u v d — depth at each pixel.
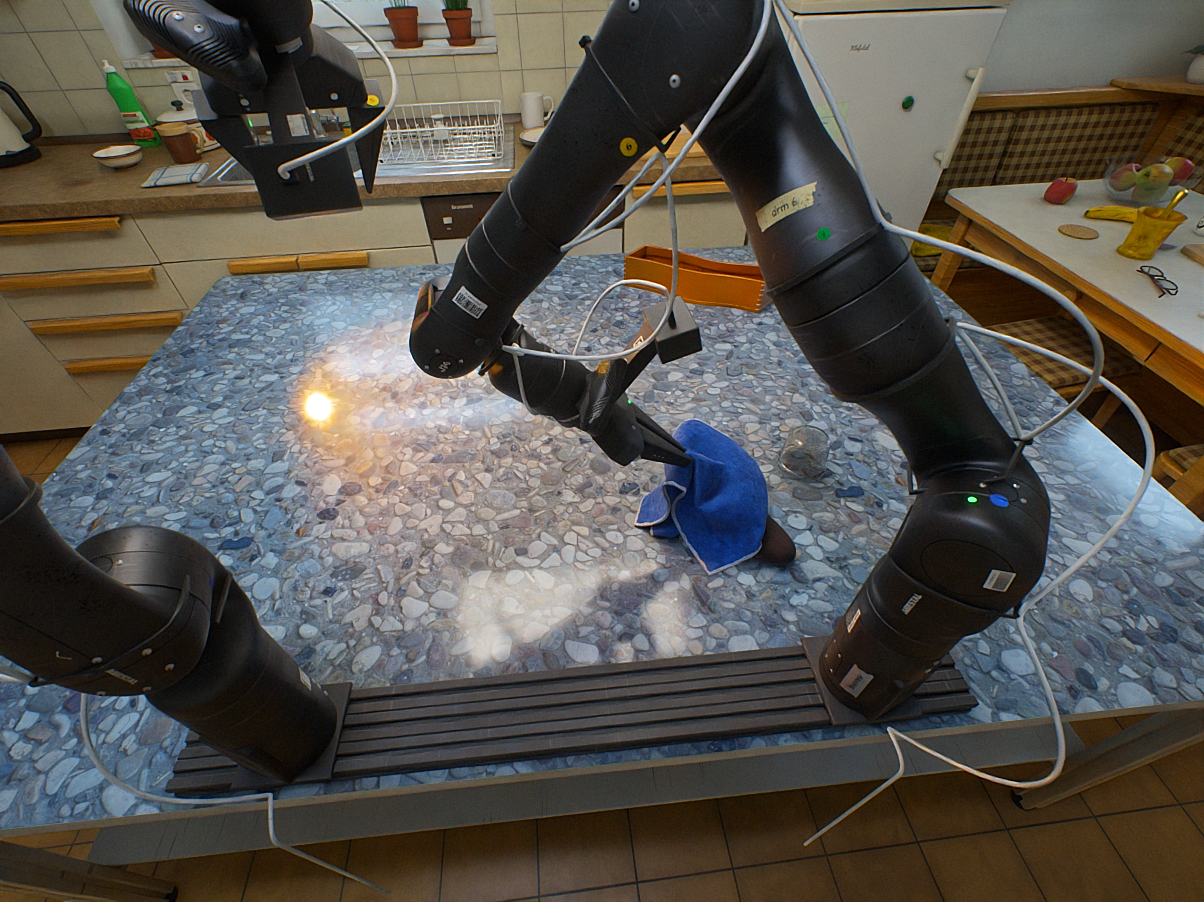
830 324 0.367
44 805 0.588
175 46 0.361
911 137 1.544
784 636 0.709
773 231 0.378
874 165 1.588
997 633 0.707
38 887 0.823
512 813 0.982
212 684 0.441
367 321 1.294
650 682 0.640
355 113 0.491
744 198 0.396
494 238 0.428
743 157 0.385
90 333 1.727
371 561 0.805
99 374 1.832
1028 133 2.122
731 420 1.015
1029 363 1.547
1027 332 1.658
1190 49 2.029
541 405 0.584
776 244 0.377
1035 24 1.918
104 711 0.658
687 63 0.310
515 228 0.415
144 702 0.664
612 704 0.624
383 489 0.908
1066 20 1.920
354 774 0.593
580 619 0.732
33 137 1.698
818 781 1.009
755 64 0.331
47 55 1.684
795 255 0.366
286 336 1.254
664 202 1.635
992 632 0.708
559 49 1.816
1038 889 1.072
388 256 1.658
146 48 1.836
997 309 2.232
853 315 0.358
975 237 1.711
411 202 1.556
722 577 0.775
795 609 0.737
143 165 1.655
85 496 0.909
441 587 0.772
